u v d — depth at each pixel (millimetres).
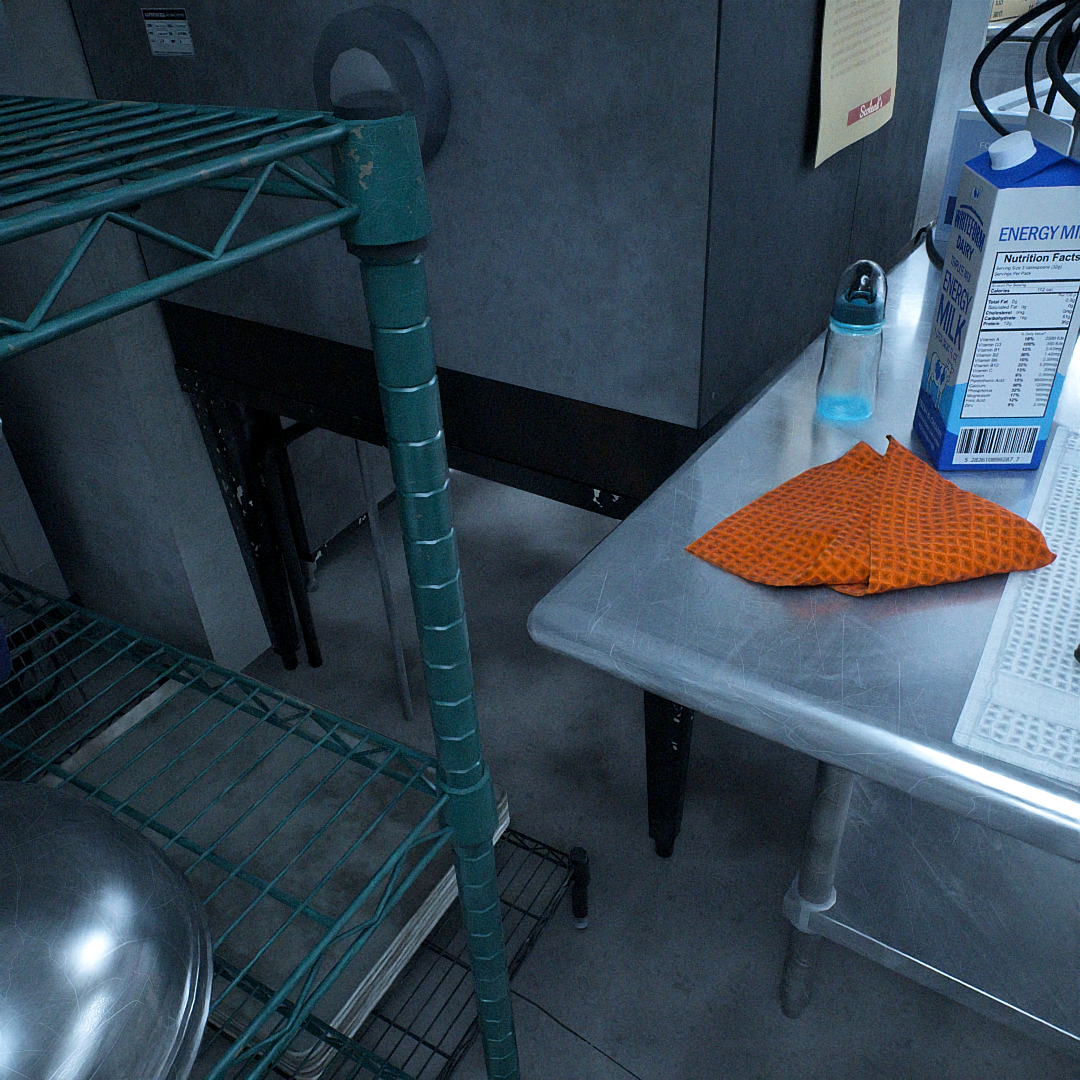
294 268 1300
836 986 1348
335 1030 872
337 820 1375
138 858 432
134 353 1572
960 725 538
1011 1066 1244
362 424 1383
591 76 915
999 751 521
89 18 1288
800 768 1689
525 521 2426
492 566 2265
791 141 1029
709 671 596
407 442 401
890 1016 1308
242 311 1414
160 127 341
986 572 643
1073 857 499
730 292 1008
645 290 998
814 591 653
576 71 921
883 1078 1240
